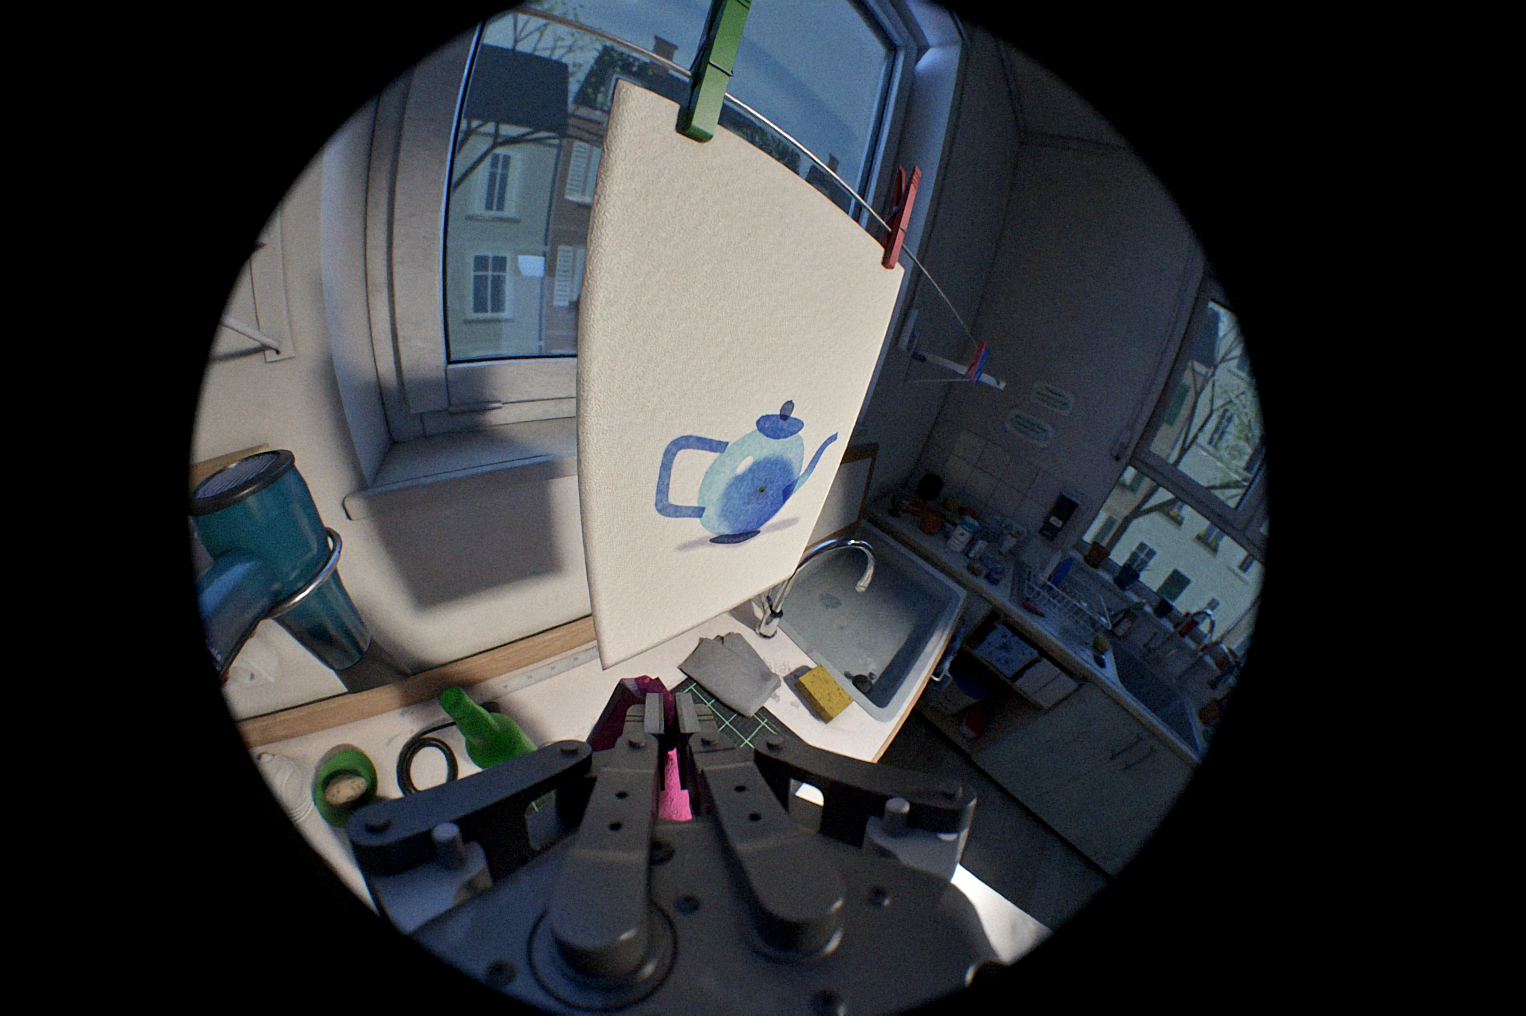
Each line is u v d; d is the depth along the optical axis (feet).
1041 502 3.702
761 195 0.306
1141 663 2.213
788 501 0.766
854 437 3.042
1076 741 2.206
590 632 1.888
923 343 3.032
